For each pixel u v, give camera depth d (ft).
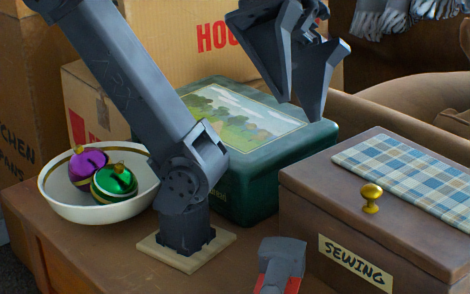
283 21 1.996
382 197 2.595
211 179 2.752
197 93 3.630
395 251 2.397
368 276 2.552
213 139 2.835
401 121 3.412
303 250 2.627
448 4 6.991
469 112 3.758
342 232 2.595
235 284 2.810
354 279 2.625
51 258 3.402
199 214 2.887
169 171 2.787
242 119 3.366
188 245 2.925
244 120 3.357
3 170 6.451
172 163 2.756
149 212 3.265
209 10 4.433
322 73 2.198
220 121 3.359
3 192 3.467
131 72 2.663
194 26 4.435
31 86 5.368
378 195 2.475
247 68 4.712
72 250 3.040
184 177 2.722
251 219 3.101
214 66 4.605
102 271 2.912
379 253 2.467
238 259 2.945
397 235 2.395
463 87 4.731
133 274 2.889
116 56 2.646
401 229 2.423
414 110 4.376
